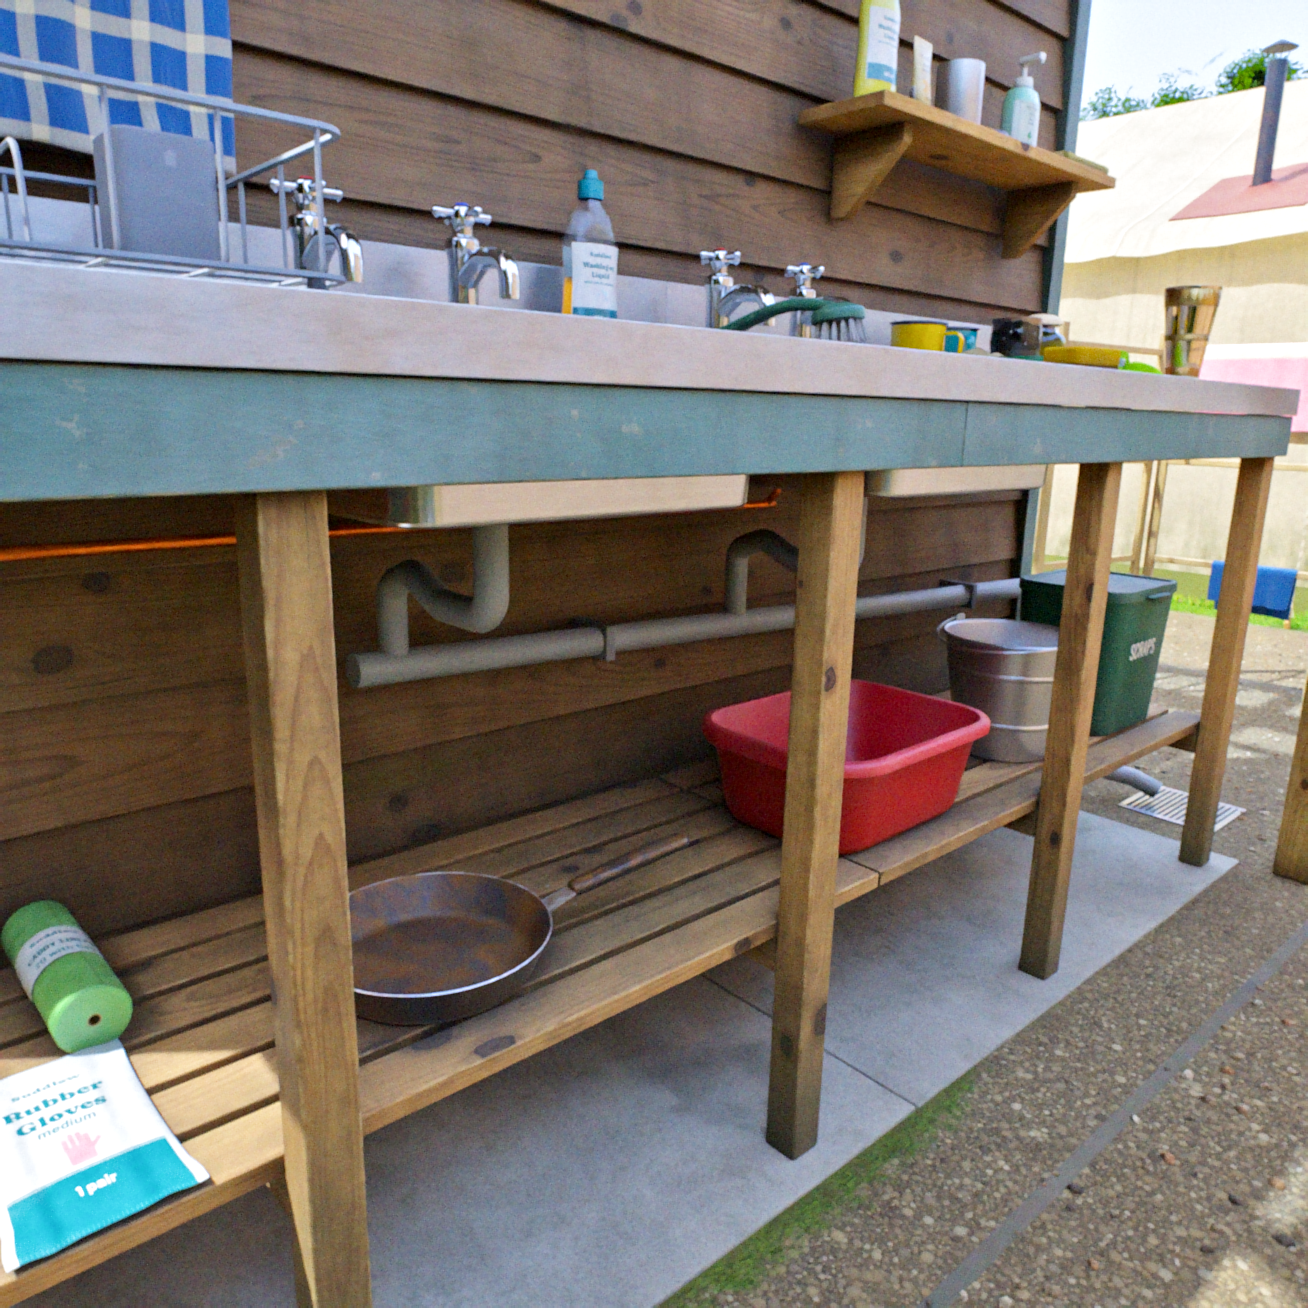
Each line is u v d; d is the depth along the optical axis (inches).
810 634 39.42
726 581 58.43
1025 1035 54.41
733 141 55.83
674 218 54.13
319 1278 28.62
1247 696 123.50
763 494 62.98
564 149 49.07
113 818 41.00
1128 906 68.77
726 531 61.81
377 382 24.10
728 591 58.39
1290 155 191.78
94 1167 27.62
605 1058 51.41
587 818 53.81
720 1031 53.88
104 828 40.80
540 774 55.25
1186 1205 42.72
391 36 42.20
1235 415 60.88
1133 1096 49.60
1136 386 50.74
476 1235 40.17
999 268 75.99
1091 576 53.75
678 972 39.49
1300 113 208.23
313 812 25.77
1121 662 68.23
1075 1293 38.28
